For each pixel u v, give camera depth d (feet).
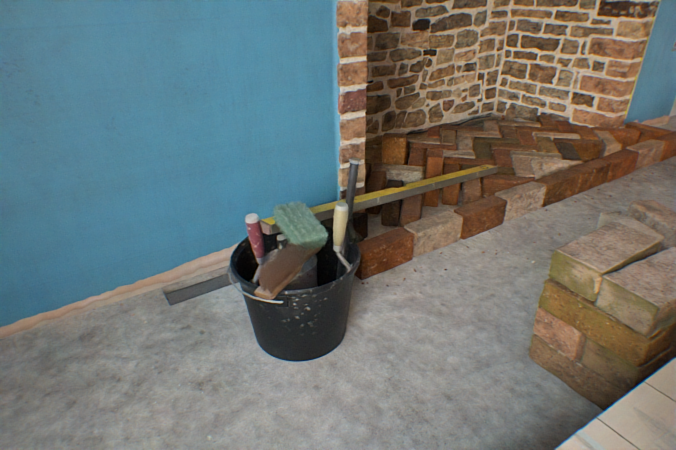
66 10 3.590
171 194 4.619
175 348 4.160
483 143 7.790
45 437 3.394
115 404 3.637
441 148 7.616
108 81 3.931
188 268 5.052
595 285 3.311
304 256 3.855
